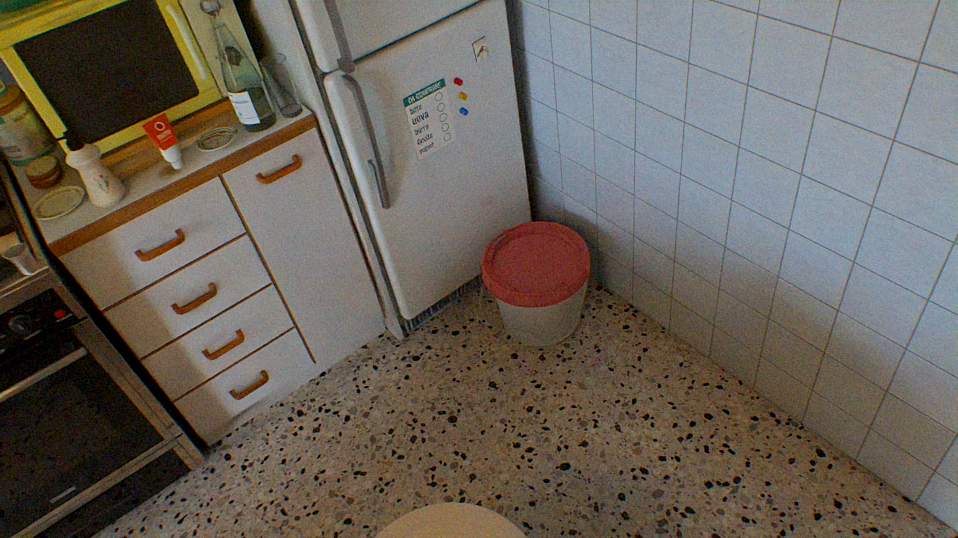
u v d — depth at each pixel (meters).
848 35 1.176
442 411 2.030
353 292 2.044
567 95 1.901
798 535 1.632
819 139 1.329
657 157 1.736
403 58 1.675
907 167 1.215
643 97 1.662
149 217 1.545
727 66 1.413
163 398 1.884
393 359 2.199
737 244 1.668
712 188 1.636
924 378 1.428
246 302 1.824
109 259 1.536
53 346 1.494
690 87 1.525
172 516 1.916
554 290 1.939
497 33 1.815
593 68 1.754
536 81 1.985
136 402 1.694
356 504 1.858
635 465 1.819
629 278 2.139
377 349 2.238
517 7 1.873
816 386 1.708
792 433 1.817
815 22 1.211
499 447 1.917
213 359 1.807
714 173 1.604
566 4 1.709
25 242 1.492
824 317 1.565
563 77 1.873
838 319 1.534
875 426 1.616
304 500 1.890
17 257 1.353
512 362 2.120
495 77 1.887
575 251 2.082
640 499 1.751
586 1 1.647
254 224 1.720
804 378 1.728
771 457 1.779
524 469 1.858
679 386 1.971
